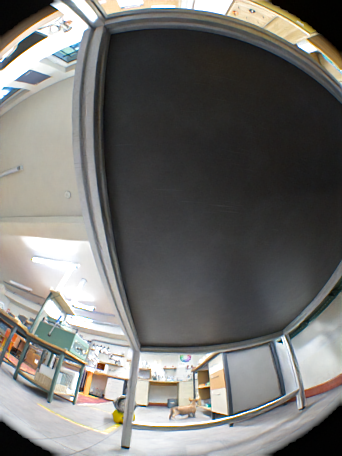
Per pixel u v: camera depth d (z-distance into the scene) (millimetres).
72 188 1856
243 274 433
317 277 464
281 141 237
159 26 112
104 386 2372
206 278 443
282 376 658
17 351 1953
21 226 1959
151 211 341
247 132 241
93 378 2522
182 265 418
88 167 249
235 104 214
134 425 309
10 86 561
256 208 323
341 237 347
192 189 312
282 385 567
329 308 546
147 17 80
